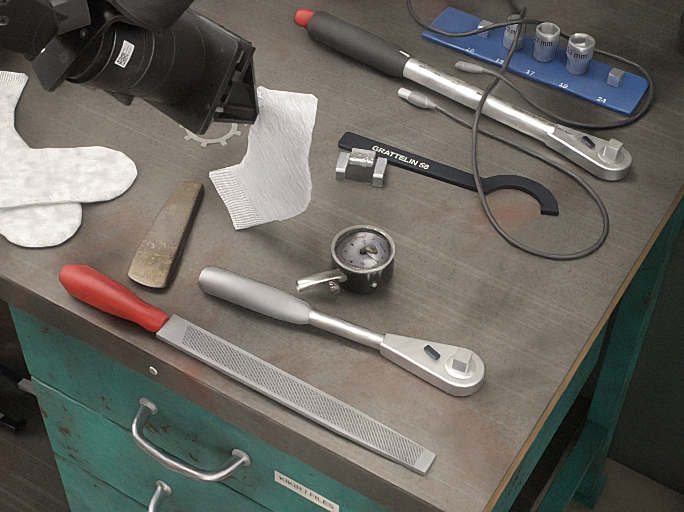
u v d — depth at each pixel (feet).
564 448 5.744
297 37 4.166
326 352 3.237
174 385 3.268
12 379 5.921
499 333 3.290
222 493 3.929
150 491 4.255
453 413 3.108
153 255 3.415
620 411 5.877
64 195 3.563
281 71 4.040
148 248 3.434
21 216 3.530
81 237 3.511
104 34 2.523
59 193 3.565
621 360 5.457
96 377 3.876
